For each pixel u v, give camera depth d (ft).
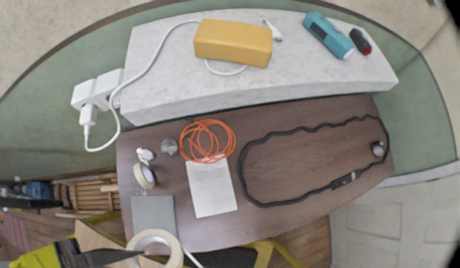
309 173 1.546
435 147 0.696
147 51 0.564
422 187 0.910
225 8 0.653
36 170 2.710
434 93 0.614
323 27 0.508
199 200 1.499
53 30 0.422
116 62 0.832
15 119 0.798
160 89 0.505
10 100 0.582
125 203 1.487
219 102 0.562
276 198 1.486
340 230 3.129
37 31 0.356
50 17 0.347
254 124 1.719
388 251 1.322
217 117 1.750
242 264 2.836
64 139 1.592
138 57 0.557
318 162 1.577
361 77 0.528
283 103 1.792
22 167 2.188
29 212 3.640
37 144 1.449
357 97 1.833
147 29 0.613
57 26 0.418
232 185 1.539
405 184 1.316
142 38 0.594
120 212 2.660
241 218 1.441
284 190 1.507
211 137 1.666
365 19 0.610
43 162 2.235
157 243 1.367
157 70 0.531
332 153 1.600
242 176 1.524
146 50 0.567
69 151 2.036
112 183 4.190
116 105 1.032
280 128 1.701
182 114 0.596
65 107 1.039
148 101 0.493
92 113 0.907
